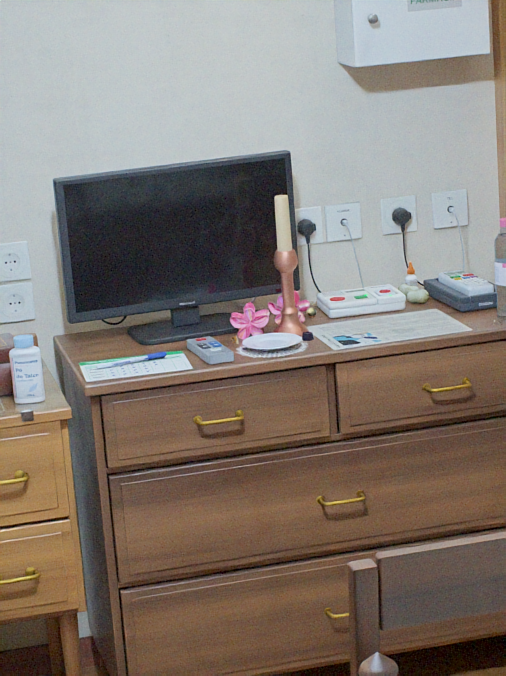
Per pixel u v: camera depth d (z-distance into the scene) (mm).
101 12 3795
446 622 3815
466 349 3686
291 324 3744
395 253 4075
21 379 3542
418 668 3979
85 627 4101
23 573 3576
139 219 3758
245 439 3612
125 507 3583
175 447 3580
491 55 4023
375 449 3685
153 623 3654
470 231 4106
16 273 3868
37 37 3775
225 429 3597
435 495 3741
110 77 3830
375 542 3737
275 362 3585
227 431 3599
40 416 3511
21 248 3860
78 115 3832
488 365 3703
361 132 3991
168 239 3787
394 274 4086
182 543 3630
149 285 3796
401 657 4040
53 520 3582
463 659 4006
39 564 3580
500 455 3756
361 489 3698
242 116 3918
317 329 3790
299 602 3722
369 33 3803
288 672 4008
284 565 3702
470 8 3843
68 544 3589
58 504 3565
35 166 3835
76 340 3855
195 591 3661
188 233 3797
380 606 2195
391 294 3911
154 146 3887
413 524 3744
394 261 4079
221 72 3885
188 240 3801
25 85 3791
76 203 3709
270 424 3617
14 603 3586
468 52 3864
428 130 4027
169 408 3558
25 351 3528
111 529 3608
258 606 3702
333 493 3685
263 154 3813
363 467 3688
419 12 3818
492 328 3694
